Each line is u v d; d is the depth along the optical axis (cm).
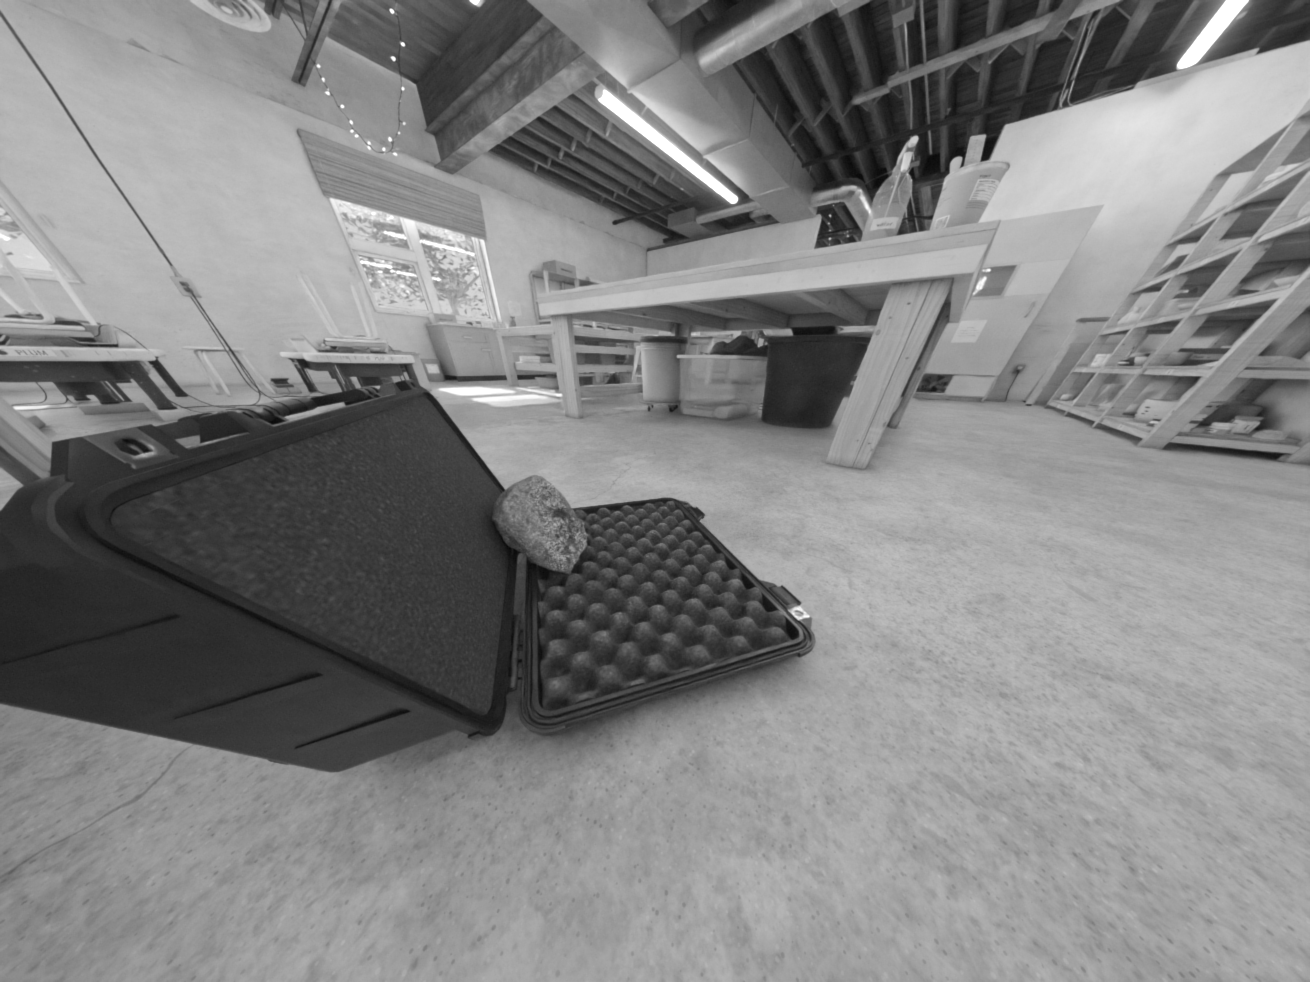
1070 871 23.0
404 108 347.7
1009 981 18.8
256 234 306.2
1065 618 46.5
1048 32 227.5
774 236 512.2
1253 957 19.8
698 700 34.1
